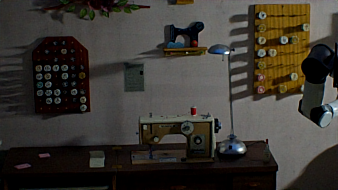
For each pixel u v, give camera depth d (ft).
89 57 13.061
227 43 13.159
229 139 12.866
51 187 12.378
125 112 13.336
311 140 13.686
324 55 10.669
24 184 12.539
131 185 12.370
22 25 12.853
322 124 11.175
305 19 13.089
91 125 13.352
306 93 10.986
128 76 13.175
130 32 13.004
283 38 12.993
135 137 13.457
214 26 13.073
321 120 11.116
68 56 12.977
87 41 12.993
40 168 12.305
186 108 13.390
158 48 13.102
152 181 12.376
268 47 13.165
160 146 13.312
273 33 13.112
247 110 13.471
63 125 13.320
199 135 12.612
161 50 13.114
